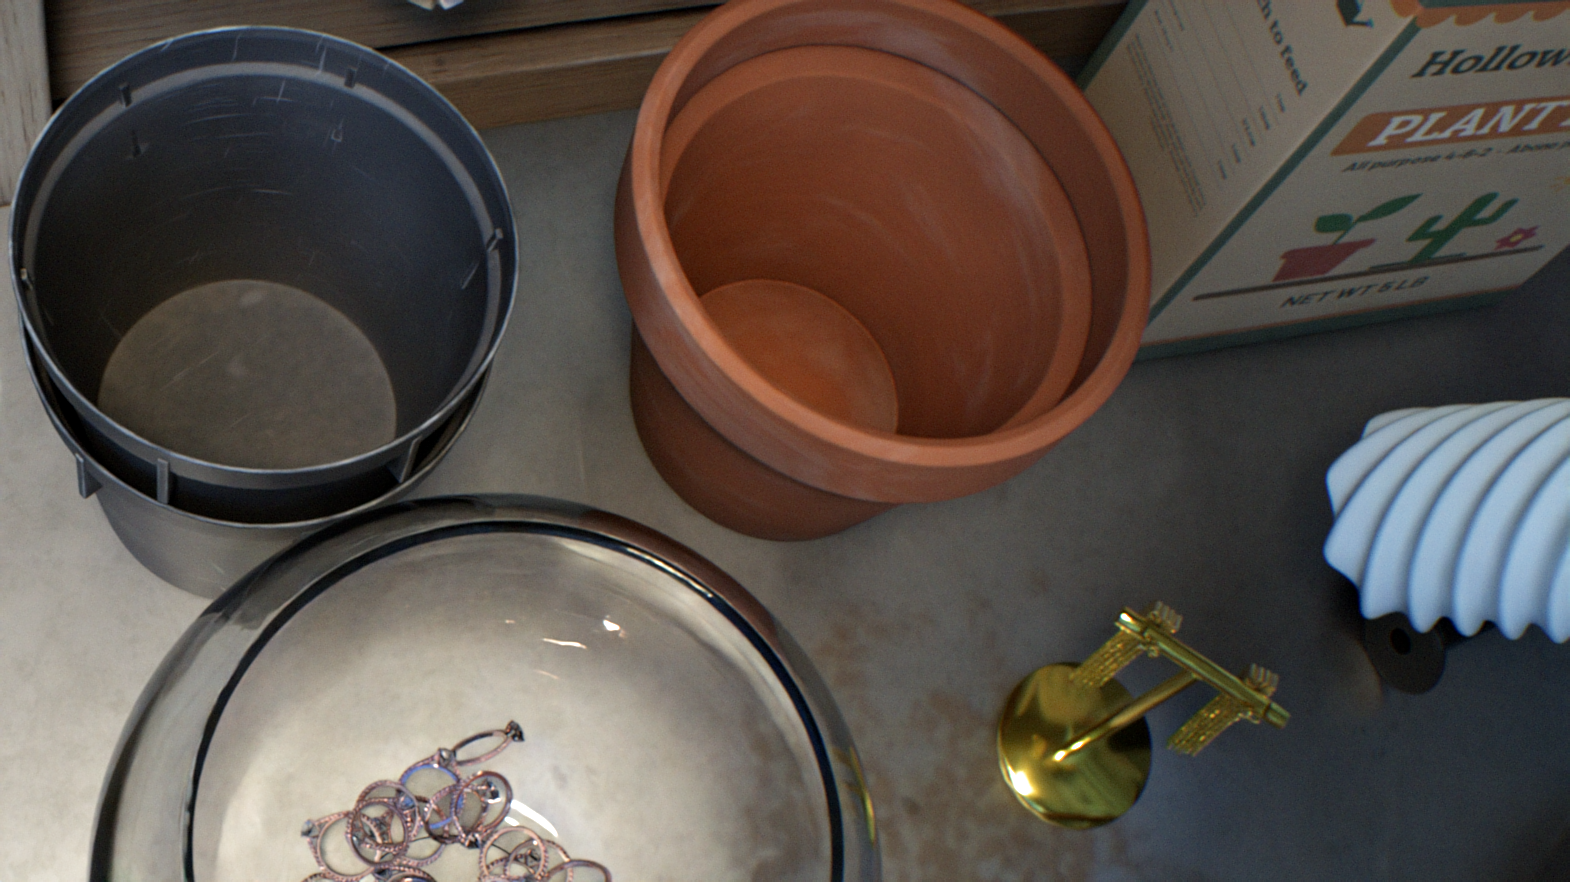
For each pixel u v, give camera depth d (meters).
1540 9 0.479
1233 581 0.676
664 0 0.730
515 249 0.537
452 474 0.688
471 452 0.690
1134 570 0.677
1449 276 0.668
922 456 0.538
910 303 0.668
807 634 0.672
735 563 0.679
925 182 0.633
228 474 0.525
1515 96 0.530
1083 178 0.579
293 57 0.566
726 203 0.655
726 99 0.606
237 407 0.650
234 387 0.652
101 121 0.565
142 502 0.565
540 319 0.704
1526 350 0.703
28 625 0.674
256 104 0.582
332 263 0.640
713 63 0.589
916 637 0.671
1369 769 0.657
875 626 0.672
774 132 0.630
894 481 0.553
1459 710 0.662
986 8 0.773
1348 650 0.669
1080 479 0.687
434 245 0.589
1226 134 0.581
